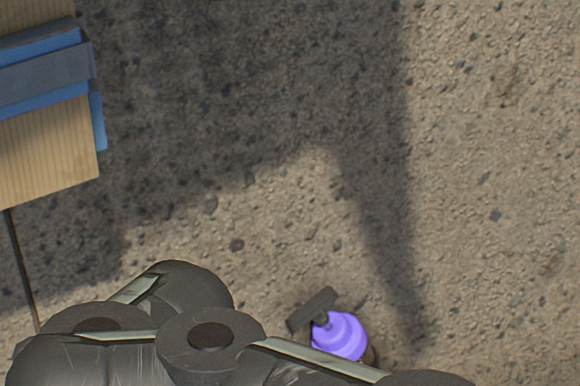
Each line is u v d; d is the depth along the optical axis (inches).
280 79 71.91
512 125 81.36
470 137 80.38
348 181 78.05
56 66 43.98
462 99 78.42
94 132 47.91
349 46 72.70
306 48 71.53
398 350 88.14
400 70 75.18
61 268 72.46
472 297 88.45
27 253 70.95
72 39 43.80
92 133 46.95
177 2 66.57
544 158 84.17
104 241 72.73
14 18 43.26
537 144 83.21
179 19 67.15
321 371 8.51
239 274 78.33
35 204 69.47
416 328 87.72
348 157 77.04
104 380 8.67
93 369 8.67
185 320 8.97
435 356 90.11
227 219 75.65
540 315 92.59
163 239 74.43
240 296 79.33
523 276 89.54
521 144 82.60
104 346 8.81
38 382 8.65
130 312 9.76
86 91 45.10
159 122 70.03
